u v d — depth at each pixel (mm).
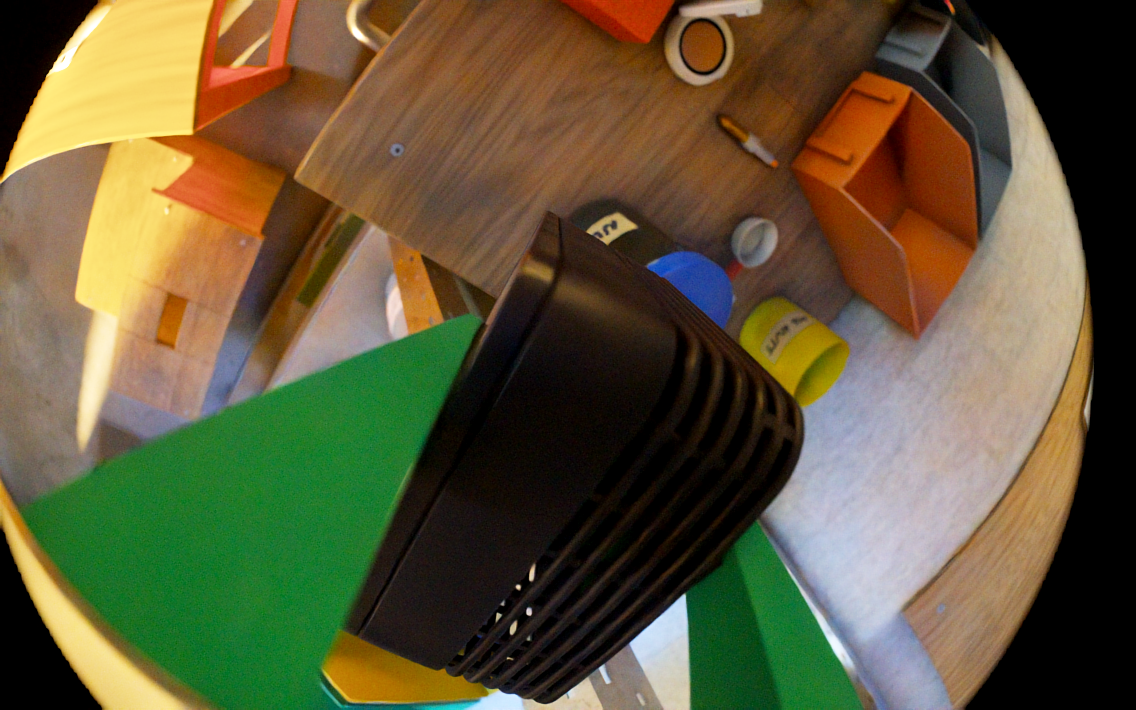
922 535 376
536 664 73
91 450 1111
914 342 464
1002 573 255
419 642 71
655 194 346
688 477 57
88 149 674
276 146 915
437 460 57
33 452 971
